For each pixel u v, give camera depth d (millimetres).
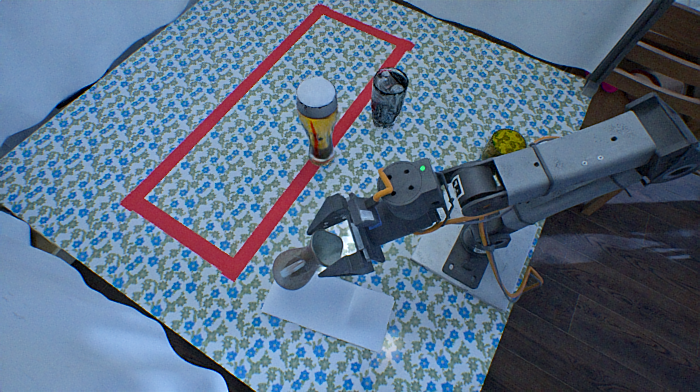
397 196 435
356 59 1001
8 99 799
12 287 371
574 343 1435
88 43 889
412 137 886
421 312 698
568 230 1655
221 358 652
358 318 685
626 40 837
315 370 647
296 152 857
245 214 781
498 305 694
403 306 702
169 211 780
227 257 737
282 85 951
